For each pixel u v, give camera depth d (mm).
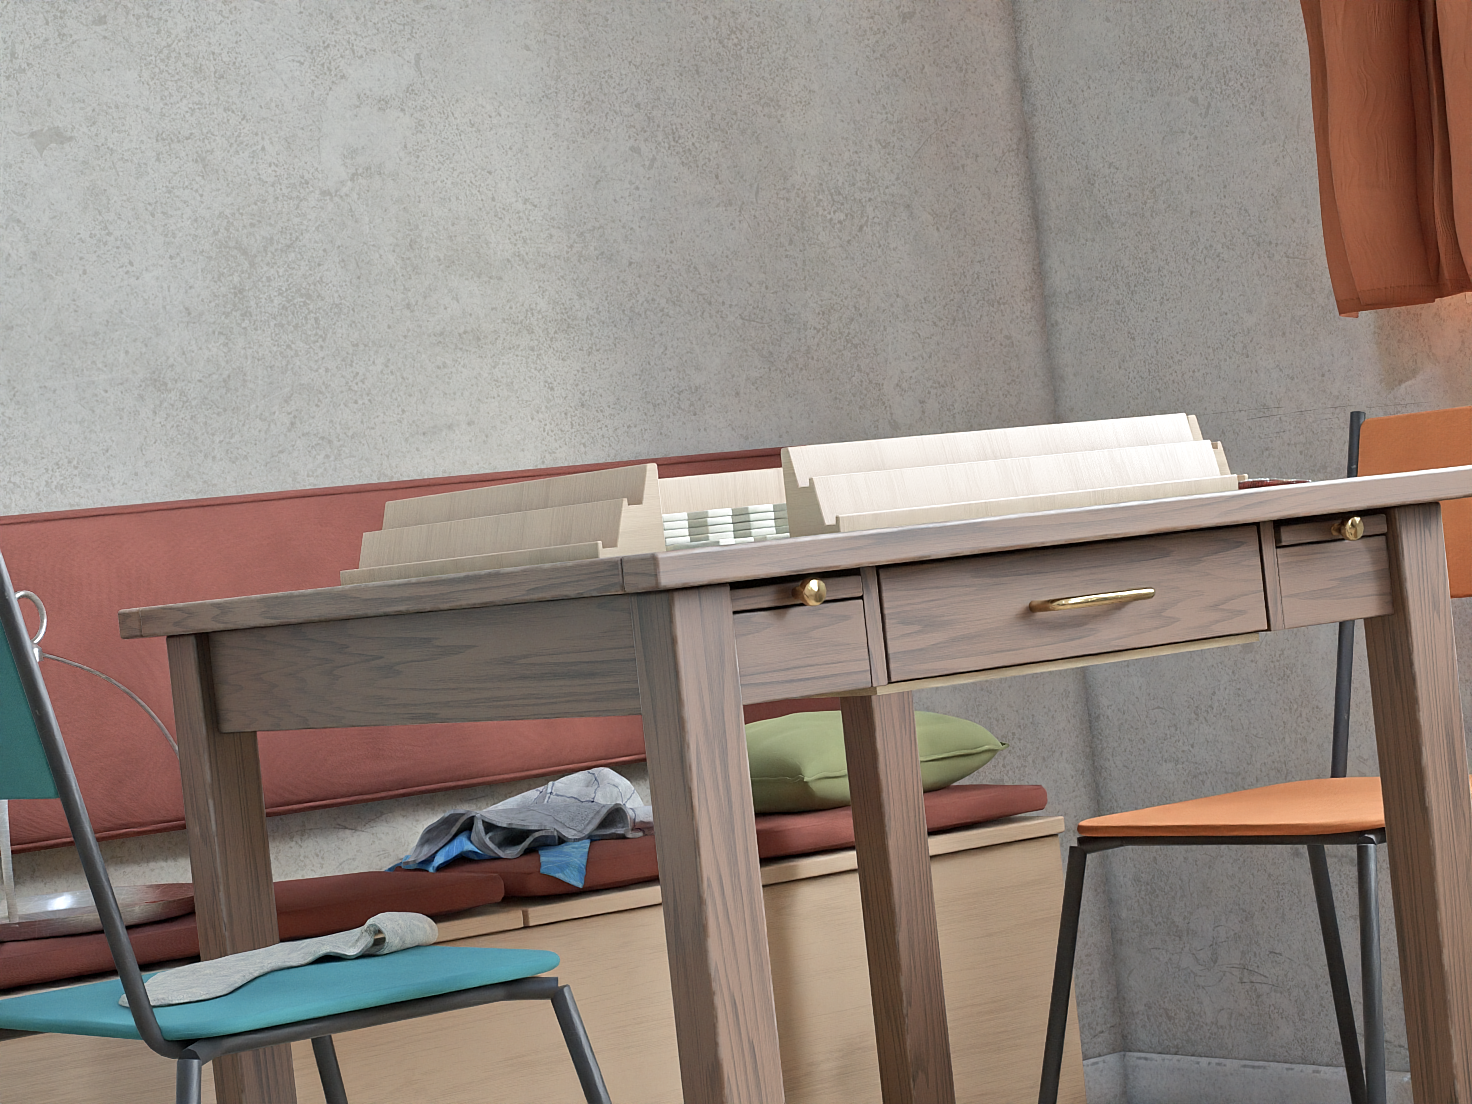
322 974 2858
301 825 3883
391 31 4007
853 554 2660
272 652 3119
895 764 3653
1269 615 2963
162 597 3731
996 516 2744
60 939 3296
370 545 3146
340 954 2939
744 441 4254
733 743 2625
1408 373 4047
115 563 3703
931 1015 3661
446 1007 2769
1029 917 3940
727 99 4269
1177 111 4310
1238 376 4267
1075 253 4480
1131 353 4414
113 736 3694
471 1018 3523
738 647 2651
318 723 3065
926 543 2701
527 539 2918
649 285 4189
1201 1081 4410
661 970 3656
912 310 4413
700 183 4239
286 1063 3234
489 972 2770
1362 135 3820
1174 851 4431
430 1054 3494
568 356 4118
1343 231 3824
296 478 3905
